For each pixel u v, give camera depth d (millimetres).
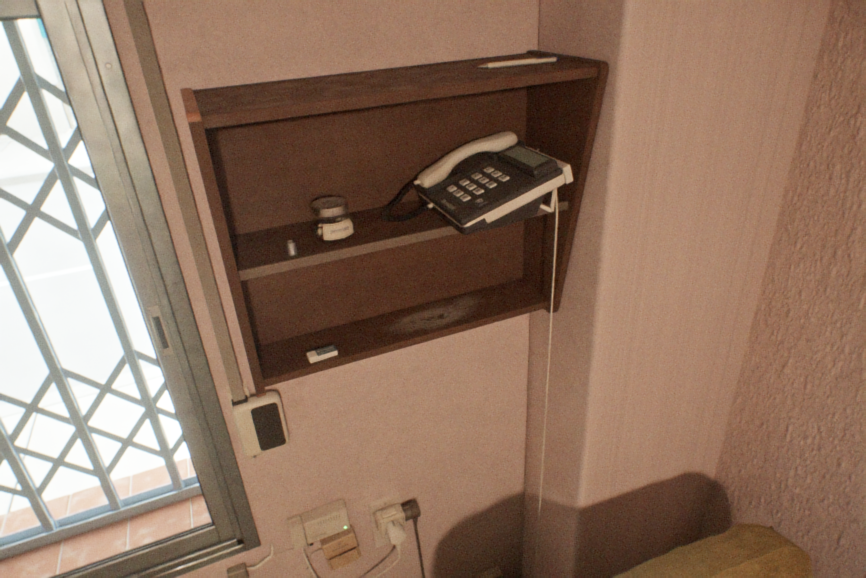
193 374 1045
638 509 1414
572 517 1351
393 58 961
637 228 1014
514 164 967
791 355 1198
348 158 995
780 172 1102
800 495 1258
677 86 918
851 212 1019
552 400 1309
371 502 1377
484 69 909
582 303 1105
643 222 1014
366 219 1005
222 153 911
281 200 980
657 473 1380
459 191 969
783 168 1100
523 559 1709
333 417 1227
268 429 1111
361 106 762
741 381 1337
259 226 984
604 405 1188
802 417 1208
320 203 922
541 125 1057
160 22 813
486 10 989
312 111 740
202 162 715
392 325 1117
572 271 1112
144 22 780
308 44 901
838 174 1025
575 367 1183
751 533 1028
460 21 980
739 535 1024
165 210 920
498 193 925
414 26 953
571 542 1386
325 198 941
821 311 1114
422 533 1501
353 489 1338
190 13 822
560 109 992
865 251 1012
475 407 1383
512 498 1589
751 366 1301
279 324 1076
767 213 1137
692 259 1106
